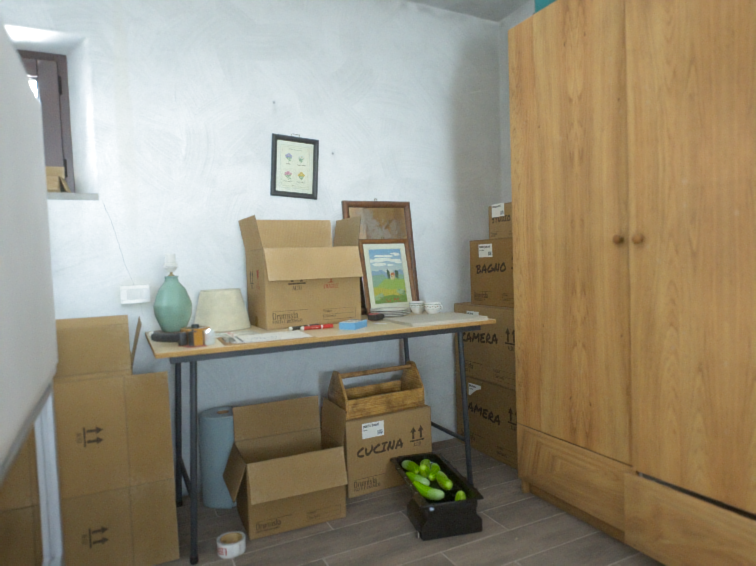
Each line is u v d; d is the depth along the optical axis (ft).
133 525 6.144
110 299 7.574
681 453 5.384
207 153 8.090
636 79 5.593
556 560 6.017
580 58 6.303
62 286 7.302
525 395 7.492
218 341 6.451
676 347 5.368
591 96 6.191
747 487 4.845
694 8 5.025
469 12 9.998
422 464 7.251
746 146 4.694
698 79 5.029
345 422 7.188
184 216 7.973
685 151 5.176
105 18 7.444
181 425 7.717
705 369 5.123
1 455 2.765
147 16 7.672
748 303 4.751
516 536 6.563
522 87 7.207
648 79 5.474
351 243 8.212
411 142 9.648
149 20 7.686
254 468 6.664
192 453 6.160
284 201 8.644
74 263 7.361
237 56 8.249
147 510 6.219
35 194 4.413
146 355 7.808
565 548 6.256
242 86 8.297
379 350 9.480
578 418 6.638
